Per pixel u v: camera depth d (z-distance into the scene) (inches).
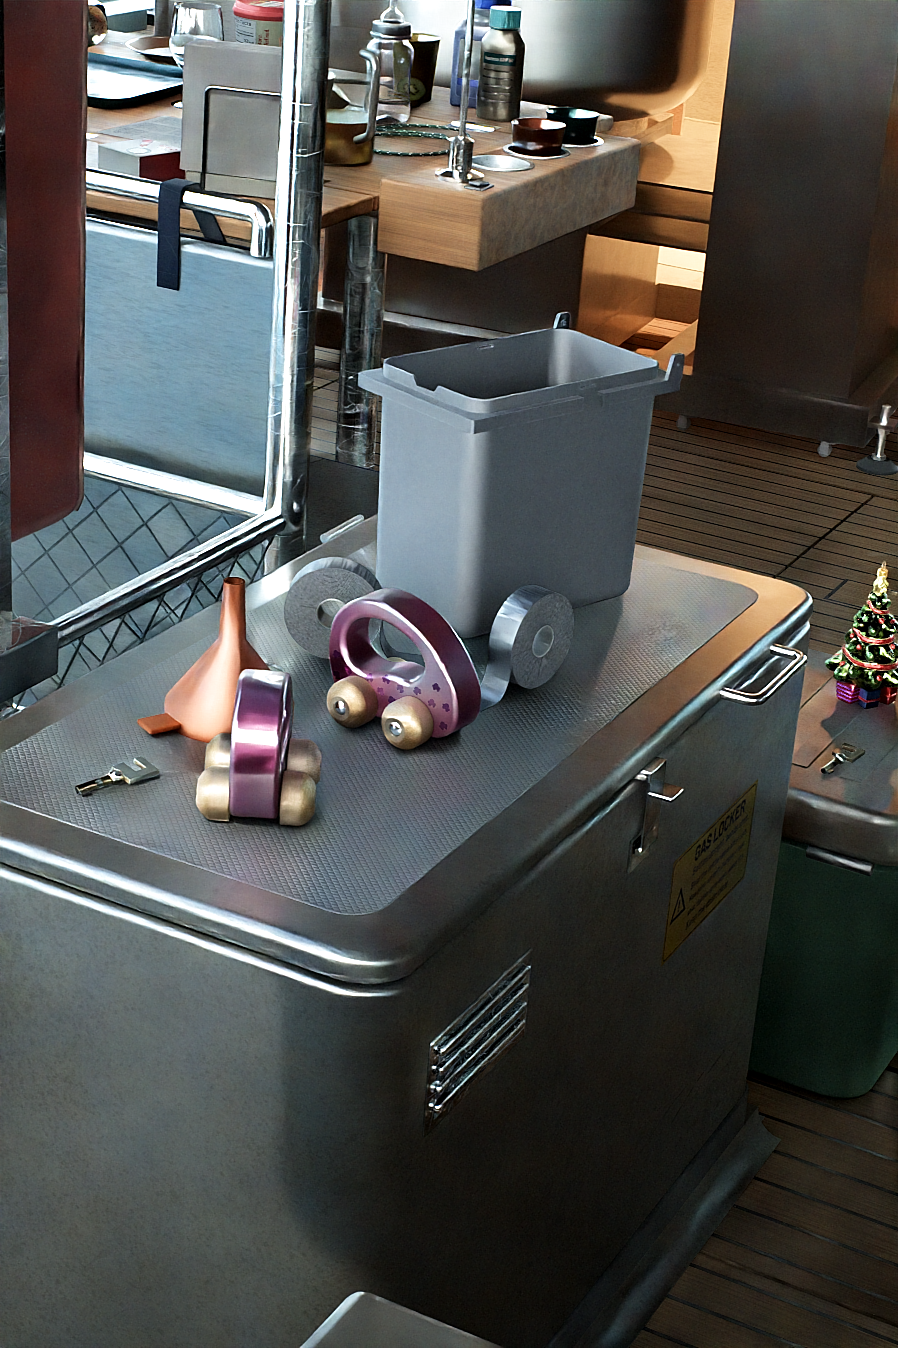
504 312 189.42
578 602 85.75
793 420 180.70
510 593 83.13
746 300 179.96
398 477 82.86
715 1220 94.11
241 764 67.43
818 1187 96.65
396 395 81.04
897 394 188.02
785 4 171.06
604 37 178.46
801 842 97.98
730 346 181.73
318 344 193.54
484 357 85.56
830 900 98.18
